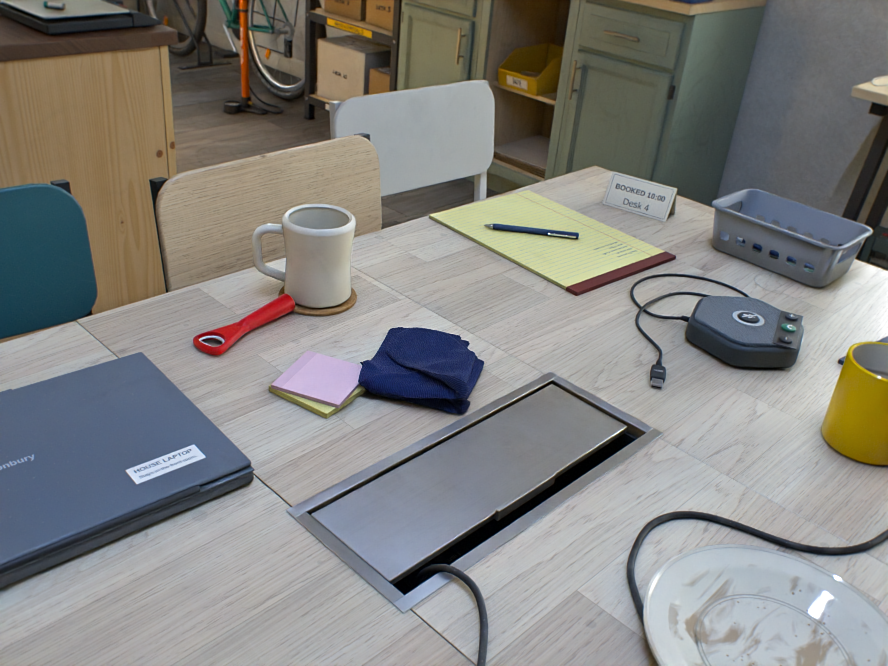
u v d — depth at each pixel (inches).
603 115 117.27
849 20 109.23
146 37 86.06
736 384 38.38
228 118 161.41
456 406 34.45
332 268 39.90
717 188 128.07
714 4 106.36
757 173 123.75
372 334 39.50
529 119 144.61
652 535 29.44
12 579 25.12
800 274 47.89
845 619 26.20
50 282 46.70
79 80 83.50
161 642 24.01
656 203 54.80
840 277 49.42
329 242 39.01
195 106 166.27
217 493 29.02
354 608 25.62
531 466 32.20
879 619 25.98
